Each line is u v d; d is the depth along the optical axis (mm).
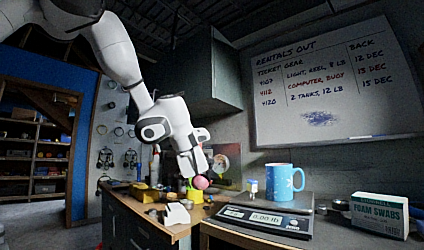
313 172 591
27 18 213
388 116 427
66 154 2857
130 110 1260
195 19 2227
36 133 2407
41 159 2417
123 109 2565
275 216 377
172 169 1217
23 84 1473
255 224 364
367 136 443
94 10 268
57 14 234
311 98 634
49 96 1778
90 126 2080
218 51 758
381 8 462
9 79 1342
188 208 624
